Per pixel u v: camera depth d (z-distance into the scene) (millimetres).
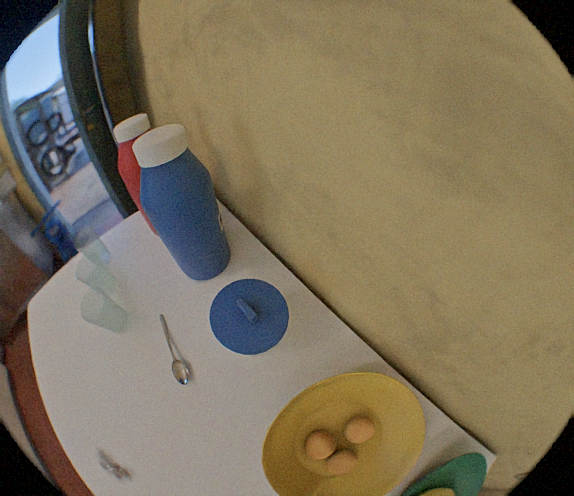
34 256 686
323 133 182
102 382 226
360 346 318
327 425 234
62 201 1615
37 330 229
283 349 314
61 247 890
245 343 233
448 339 179
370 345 335
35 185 687
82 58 321
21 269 570
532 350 76
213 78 251
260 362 299
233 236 447
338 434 223
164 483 131
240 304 240
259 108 225
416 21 55
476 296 132
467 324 149
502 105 52
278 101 196
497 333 117
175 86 372
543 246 62
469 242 122
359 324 327
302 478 166
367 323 305
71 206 1548
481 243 112
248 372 288
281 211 327
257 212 398
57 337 245
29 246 645
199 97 318
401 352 268
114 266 380
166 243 284
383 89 112
